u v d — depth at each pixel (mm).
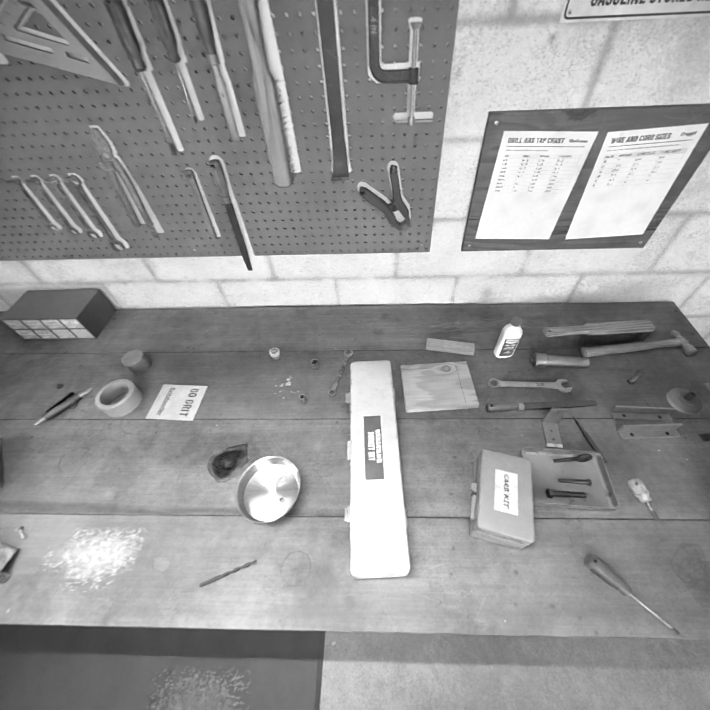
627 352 1037
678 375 979
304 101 729
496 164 833
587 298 1179
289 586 692
